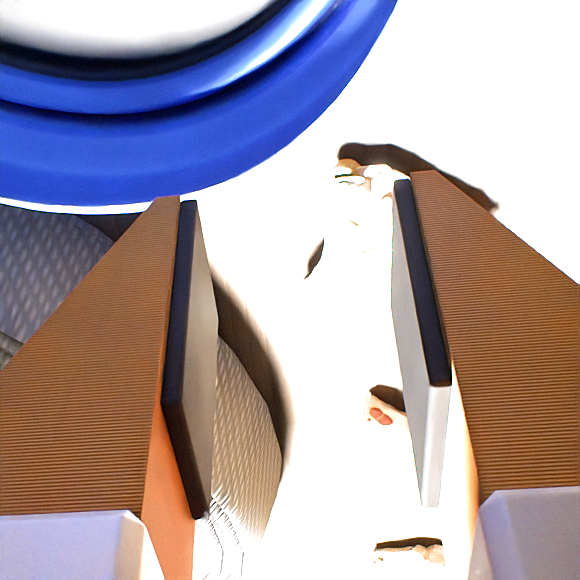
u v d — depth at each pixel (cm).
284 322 26.1
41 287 23.4
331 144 19.7
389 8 14.0
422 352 8.0
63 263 24.0
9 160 20.4
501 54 16.5
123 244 9.4
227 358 27.6
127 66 19.4
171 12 17.7
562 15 15.5
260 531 31.8
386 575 38.1
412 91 17.8
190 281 9.0
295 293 23.1
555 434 6.8
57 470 7.2
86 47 19.3
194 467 8.6
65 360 8.2
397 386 27.0
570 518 5.8
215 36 17.9
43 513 6.9
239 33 17.6
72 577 6.0
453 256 8.5
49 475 7.2
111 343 8.3
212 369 10.4
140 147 19.2
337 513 36.3
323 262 21.7
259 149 16.8
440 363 7.7
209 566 33.7
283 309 25.6
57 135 20.1
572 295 7.9
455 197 9.2
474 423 7.0
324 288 22.5
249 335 27.3
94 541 6.2
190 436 8.3
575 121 17.2
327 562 41.4
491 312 7.8
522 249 8.4
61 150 20.0
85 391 7.8
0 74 20.1
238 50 17.3
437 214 9.0
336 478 33.7
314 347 26.7
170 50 18.6
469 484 7.0
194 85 18.1
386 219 19.9
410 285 8.6
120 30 18.5
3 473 7.3
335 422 30.1
